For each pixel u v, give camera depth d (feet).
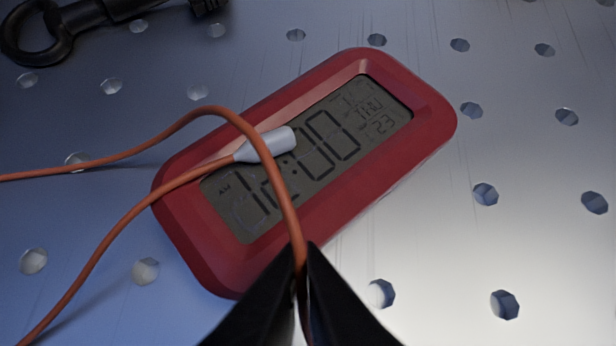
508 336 0.467
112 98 0.661
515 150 0.602
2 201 0.563
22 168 0.591
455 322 0.475
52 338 0.469
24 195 0.568
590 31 0.739
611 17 0.759
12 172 0.588
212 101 0.656
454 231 0.535
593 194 0.570
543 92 0.662
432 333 0.469
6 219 0.549
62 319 0.480
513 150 0.602
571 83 0.672
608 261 0.512
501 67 0.692
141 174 0.585
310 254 0.291
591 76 0.680
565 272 0.505
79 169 0.578
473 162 0.592
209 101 0.656
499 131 0.621
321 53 0.713
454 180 0.576
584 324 0.473
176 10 0.777
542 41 0.726
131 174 0.585
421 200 0.560
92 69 0.696
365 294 0.493
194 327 0.474
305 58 0.707
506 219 0.544
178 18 0.765
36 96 0.665
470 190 0.567
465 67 0.693
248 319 0.210
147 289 0.498
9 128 0.630
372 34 0.740
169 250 0.524
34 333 0.452
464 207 0.554
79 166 0.574
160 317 0.480
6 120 0.639
